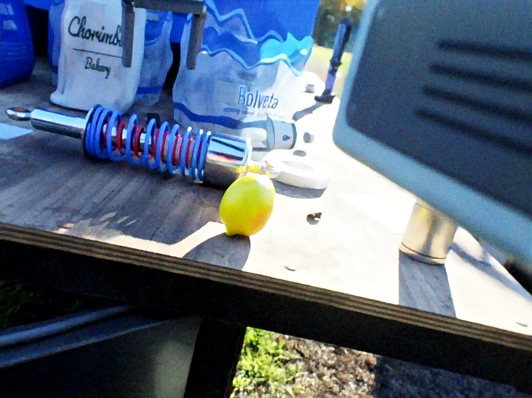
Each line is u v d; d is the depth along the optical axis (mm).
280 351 1342
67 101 972
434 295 545
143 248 496
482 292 583
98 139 683
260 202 548
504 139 144
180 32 1314
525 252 137
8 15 1034
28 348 451
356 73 221
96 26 945
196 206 636
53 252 500
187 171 736
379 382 1320
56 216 523
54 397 475
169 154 683
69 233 493
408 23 191
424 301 526
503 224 143
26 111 712
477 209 152
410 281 565
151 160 781
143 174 709
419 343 522
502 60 148
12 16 1053
